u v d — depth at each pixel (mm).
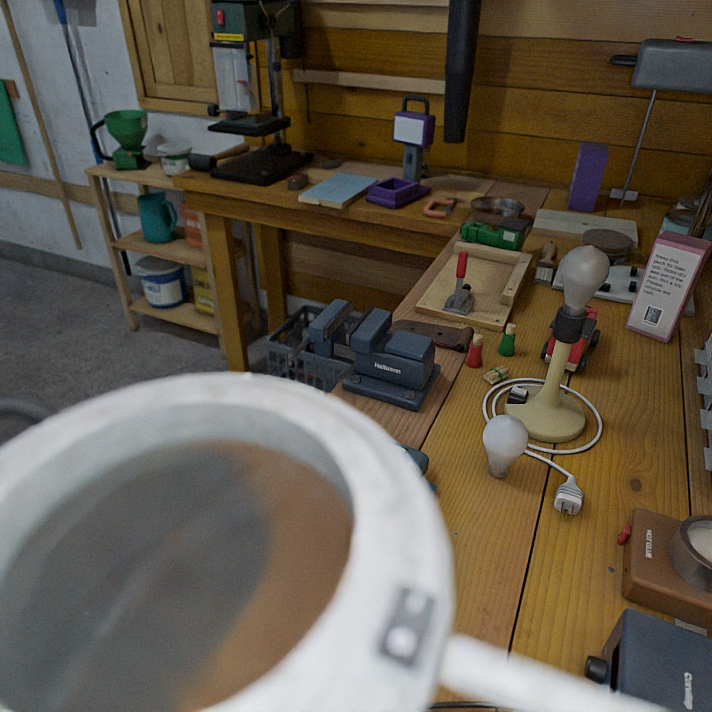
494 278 1185
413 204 1608
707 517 593
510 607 584
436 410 848
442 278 1183
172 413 228
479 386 898
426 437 812
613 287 1159
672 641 472
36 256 3216
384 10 1689
